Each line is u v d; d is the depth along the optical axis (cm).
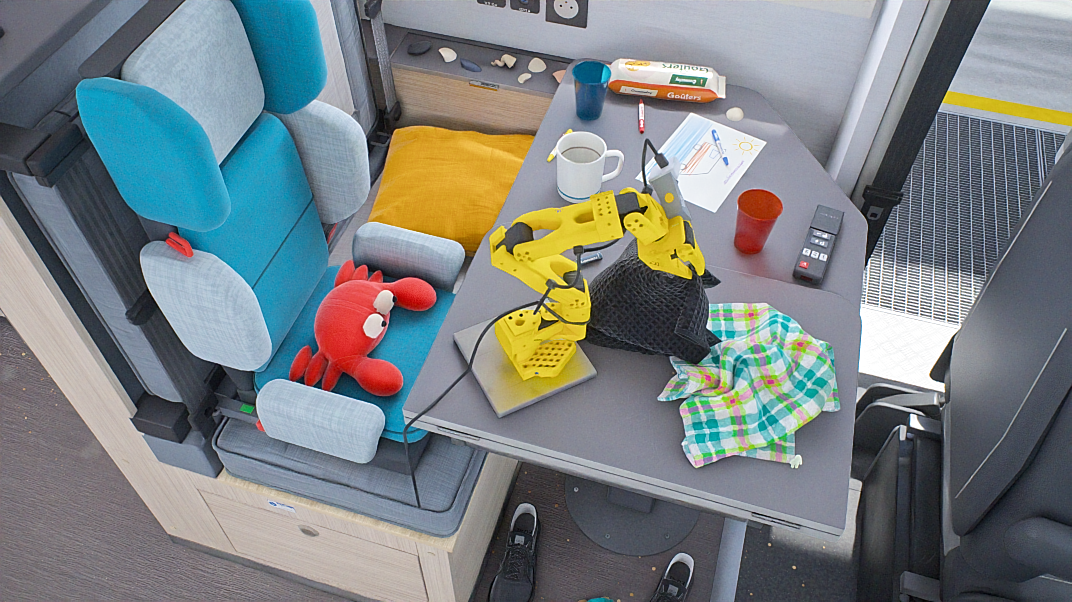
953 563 137.3
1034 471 111.2
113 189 110.0
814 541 183.5
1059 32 303.9
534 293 128.7
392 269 148.4
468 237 159.4
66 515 185.9
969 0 118.0
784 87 167.9
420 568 150.5
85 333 122.3
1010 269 127.0
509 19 174.8
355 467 137.3
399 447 132.8
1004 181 255.5
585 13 167.6
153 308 117.9
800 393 114.9
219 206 100.7
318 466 137.5
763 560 180.7
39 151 93.8
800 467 110.9
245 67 112.7
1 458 194.3
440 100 180.2
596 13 168.0
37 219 108.3
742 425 111.7
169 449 143.2
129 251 111.0
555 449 112.2
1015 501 117.0
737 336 123.4
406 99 182.8
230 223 116.3
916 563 152.4
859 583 176.4
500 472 171.8
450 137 173.7
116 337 127.0
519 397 115.8
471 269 131.6
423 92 180.0
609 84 158.7
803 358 116.8
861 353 215.2
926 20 127.0
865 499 188.1
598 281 122.1
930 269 233.6
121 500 188.2
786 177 148.1
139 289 114.6
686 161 150.3
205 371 139.8
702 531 185.1
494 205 161.4
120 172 98.8
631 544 182.3
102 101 93.2
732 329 124.3
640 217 100.5
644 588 177.1
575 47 175.2
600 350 122.2
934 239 240.1
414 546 143.4
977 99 279.5
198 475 148.3
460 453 139.2
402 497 134.5
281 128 124.8
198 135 94.1
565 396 117.3
